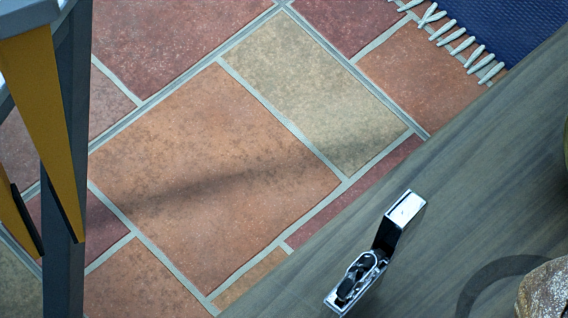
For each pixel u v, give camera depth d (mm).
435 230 882
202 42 1991
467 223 886
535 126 921
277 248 1871
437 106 1985
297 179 1916
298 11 2029
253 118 1948
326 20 2027
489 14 2051
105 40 1977
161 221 1870
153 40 1985
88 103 1111
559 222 893
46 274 1315
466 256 877
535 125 921
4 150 1891
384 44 2020
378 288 849
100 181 1886
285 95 1969
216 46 1991
